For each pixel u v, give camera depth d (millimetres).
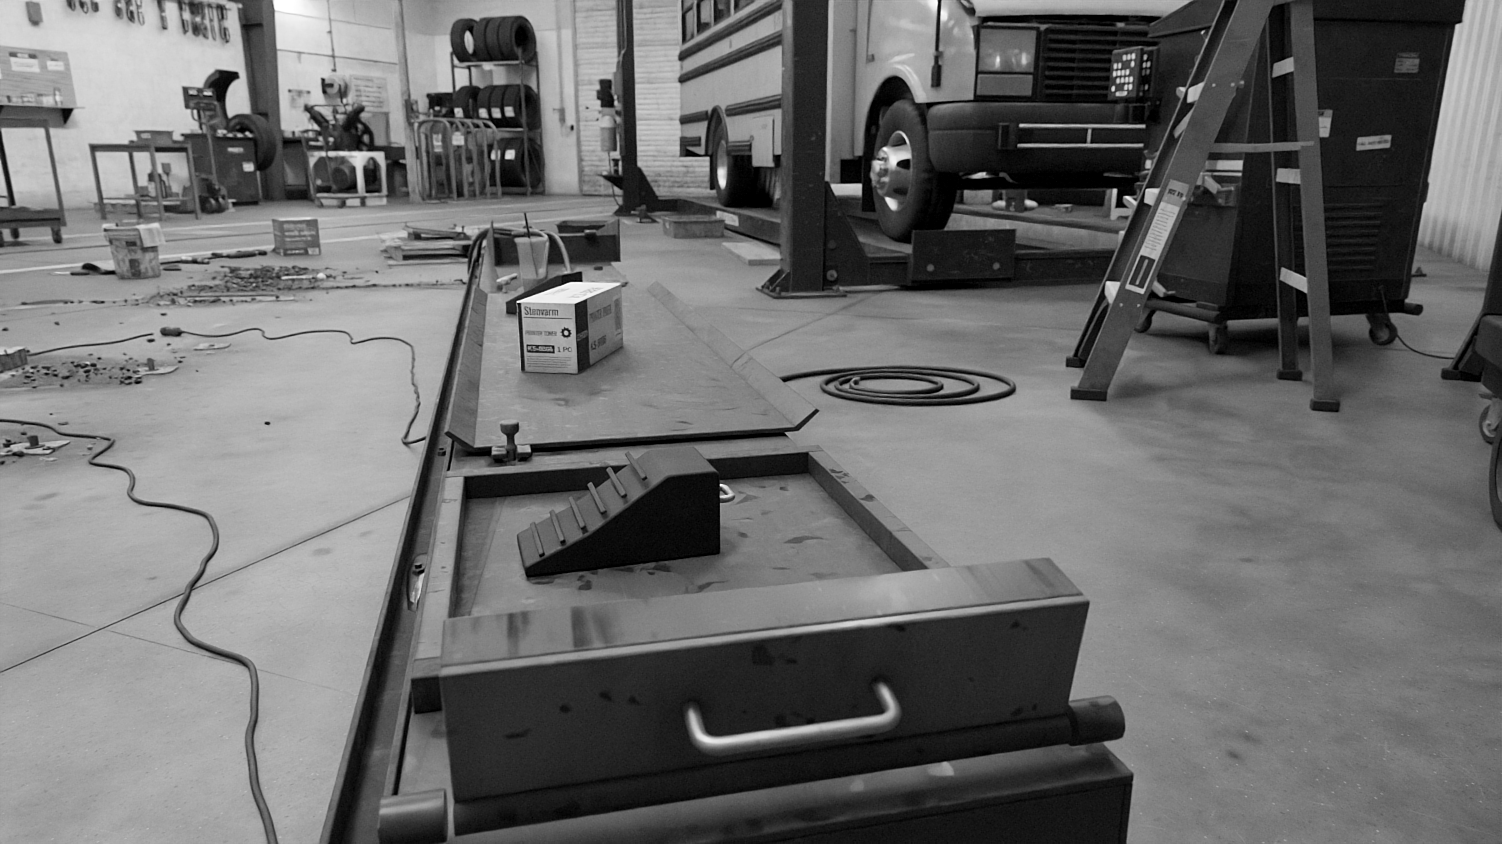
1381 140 3339
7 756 1143
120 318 4159
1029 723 670
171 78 13076
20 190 11553
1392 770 1119
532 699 568
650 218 10076
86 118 12144
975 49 4807
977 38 4795
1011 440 2403
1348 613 1500
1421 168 3409
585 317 1859
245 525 1847
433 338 3728
